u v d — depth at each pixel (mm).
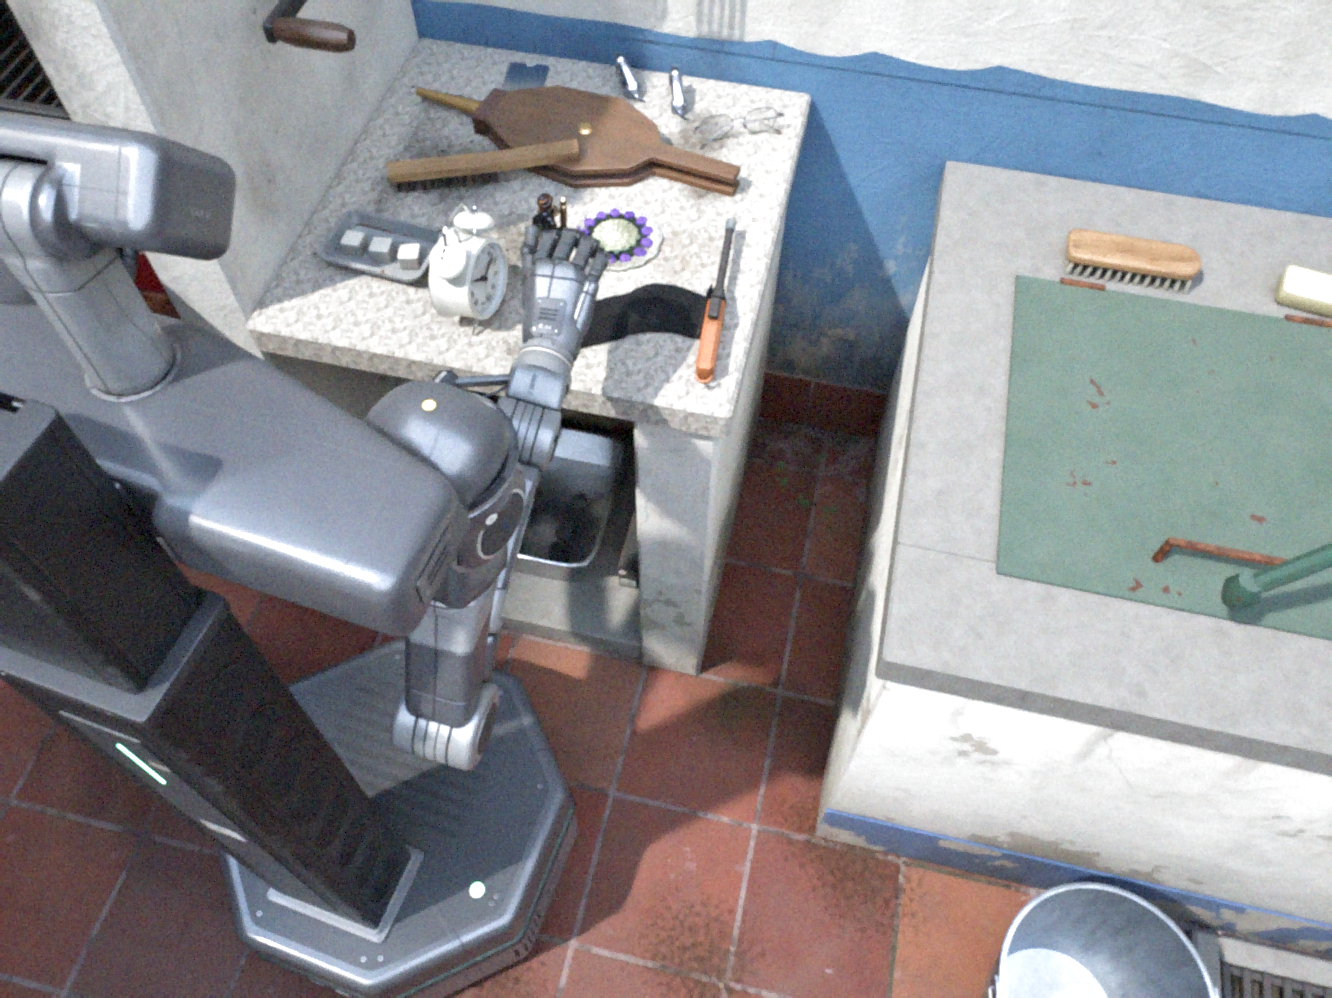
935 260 1492
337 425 744
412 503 708
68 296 673
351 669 1651
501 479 818
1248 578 1054
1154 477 1277
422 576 706
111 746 907
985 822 1537
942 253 1498
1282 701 1125
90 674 779
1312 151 1469
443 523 719
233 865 1487
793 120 1535
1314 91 1399
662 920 1684
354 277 1358
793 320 1981
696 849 1745
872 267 1829
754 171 1473
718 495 1499
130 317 728
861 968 1645
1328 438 1310
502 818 1523
